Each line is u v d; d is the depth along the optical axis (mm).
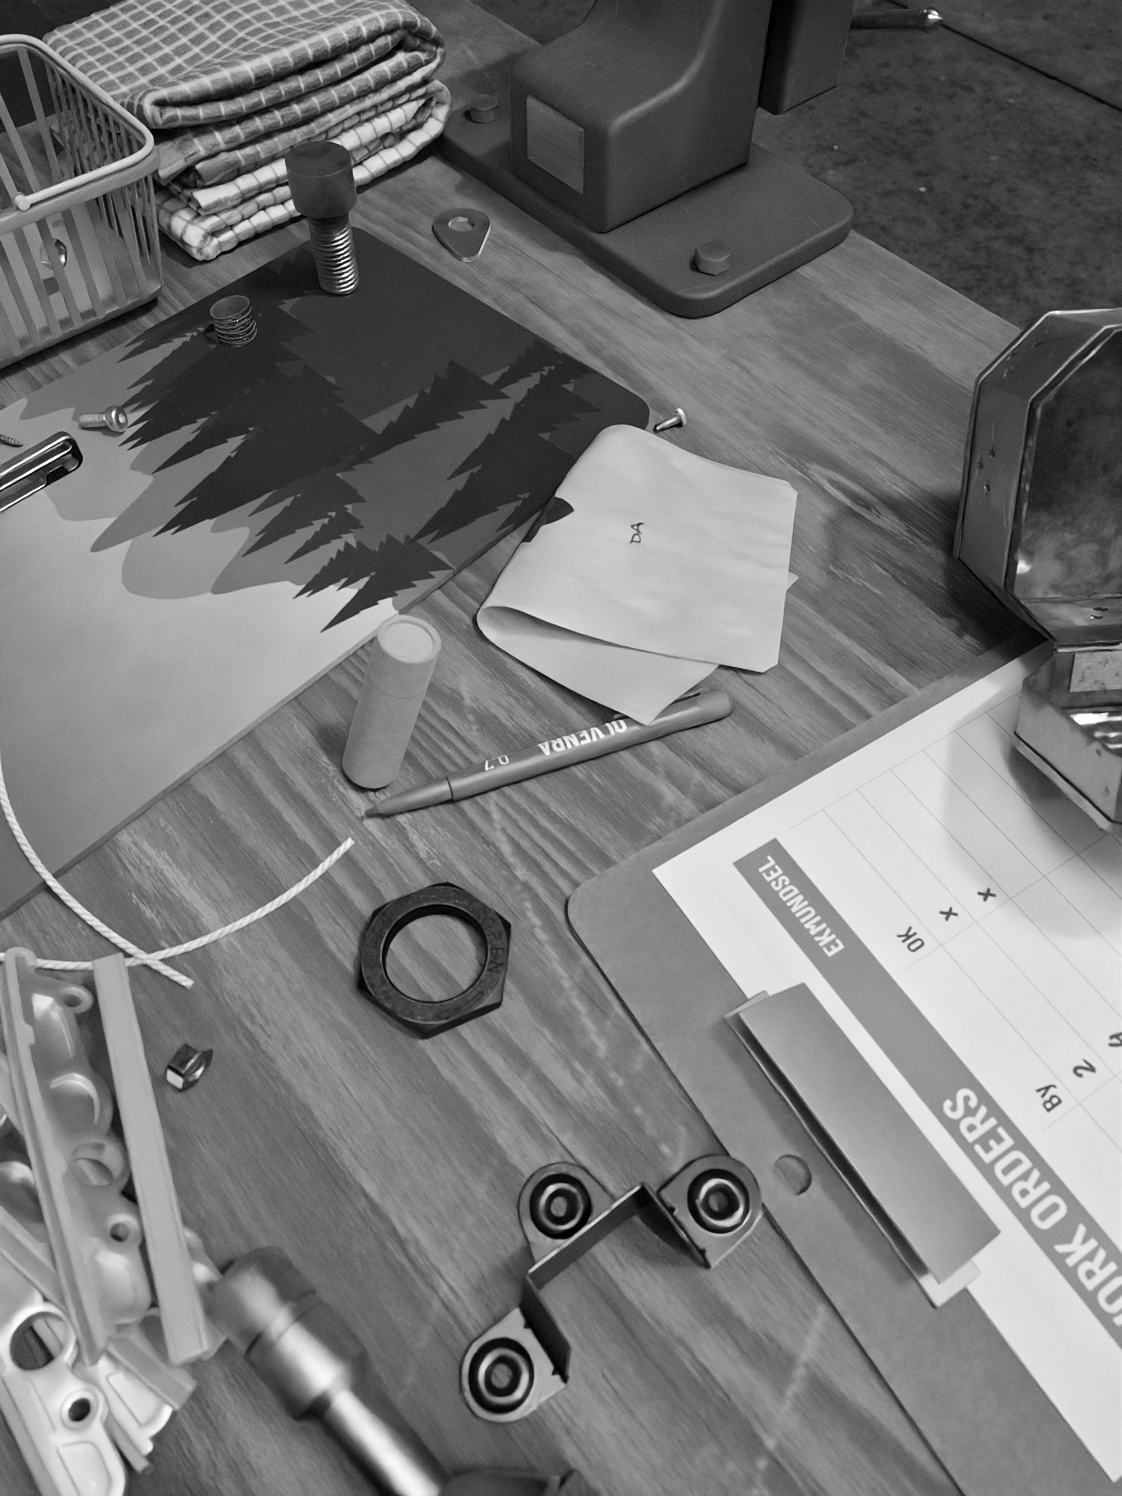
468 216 605
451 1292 321
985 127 2351
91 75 572
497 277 581
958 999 365
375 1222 331
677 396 531
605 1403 306
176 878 392
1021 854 394
